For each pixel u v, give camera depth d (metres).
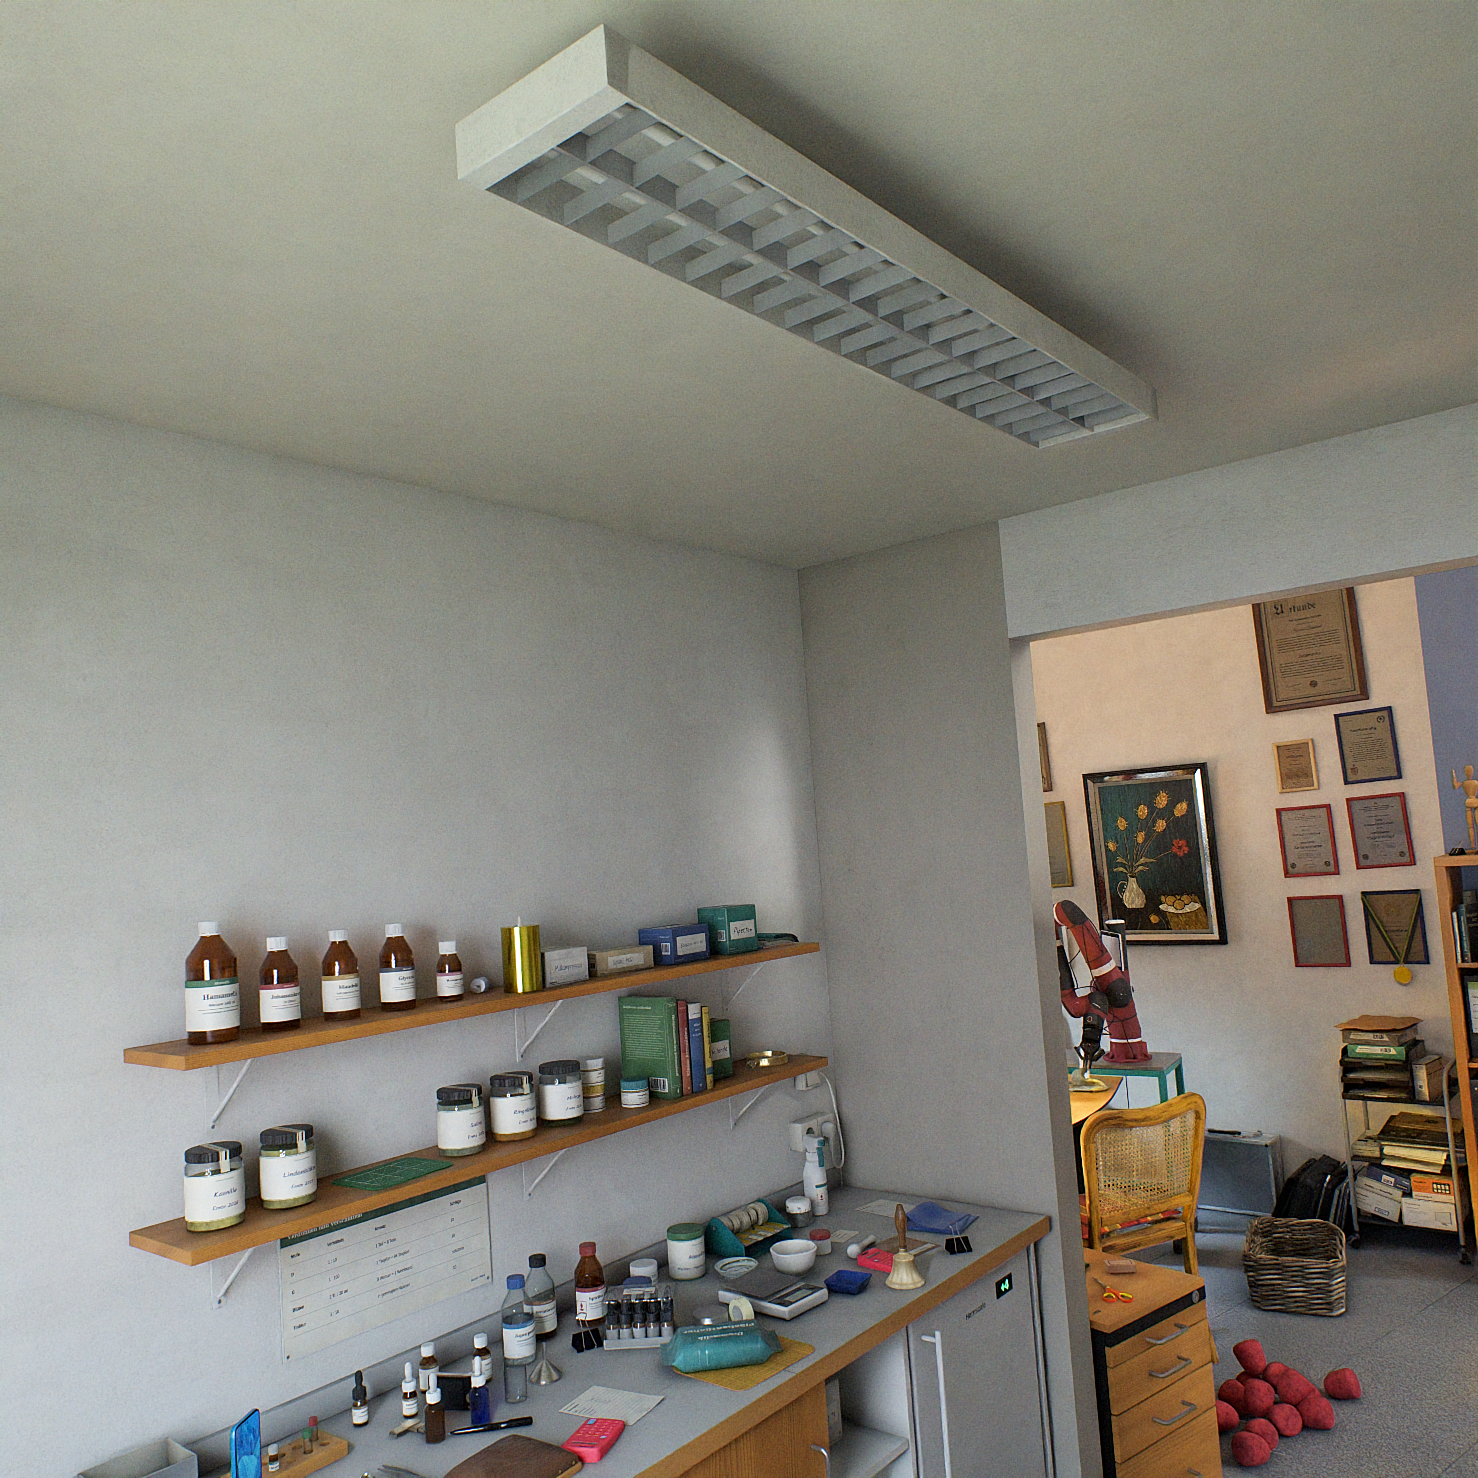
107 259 1.500
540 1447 1.868
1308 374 2.186
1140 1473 3.012
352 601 2.325
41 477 1.913
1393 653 5.371
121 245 1.469
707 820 3.054
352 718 2.300
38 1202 1.806
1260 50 1.244
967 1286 2.692
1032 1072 2.985
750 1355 2.176
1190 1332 3.199
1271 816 5.685
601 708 2.808
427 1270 2.298
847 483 2.661
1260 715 5.723
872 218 1.337
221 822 2.082
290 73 1.176
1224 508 2.713
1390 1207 4.998
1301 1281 4.425
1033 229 1.585
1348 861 5.473
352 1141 2.210
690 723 3.042
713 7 1.125
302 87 1.198
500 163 1.124
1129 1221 4.138
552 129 1.077
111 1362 1.861
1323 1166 5.336
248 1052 1.869
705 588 3.140
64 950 1.869
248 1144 2.061
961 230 1.575
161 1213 1.940
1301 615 5.603
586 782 2.748
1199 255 1.691
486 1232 2.410
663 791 2.941
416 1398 2.088
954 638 3.140
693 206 1.254
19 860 1.833
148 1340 1.905
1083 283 1.754
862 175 1.428
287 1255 2.089
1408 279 1.816
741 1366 2.192
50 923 1.857
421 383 1.950
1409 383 2.270
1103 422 1.977
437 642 2.469
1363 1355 4.070
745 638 3.248
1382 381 2.249
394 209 1.431
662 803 2.934
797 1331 2.336
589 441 2.277
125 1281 1.888
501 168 1.132
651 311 1.748
